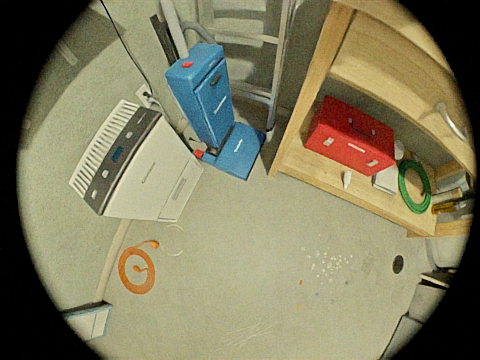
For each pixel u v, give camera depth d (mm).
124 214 421
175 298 717
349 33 165
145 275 754
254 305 711
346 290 713
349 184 675
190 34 693
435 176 674
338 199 894
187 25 429
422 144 644
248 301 719
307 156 723
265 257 797
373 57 176
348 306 678
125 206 417
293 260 788
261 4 475
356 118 578
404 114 237
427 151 651
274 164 744
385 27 125
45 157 294
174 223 859
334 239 817
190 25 431
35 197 275
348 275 742
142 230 842
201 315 689
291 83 819
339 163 710
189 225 856
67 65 257
